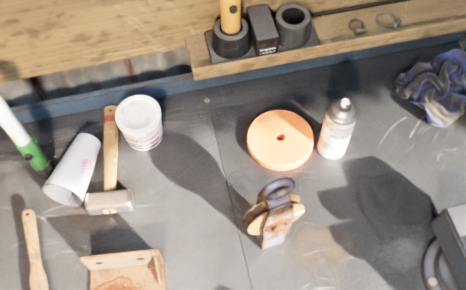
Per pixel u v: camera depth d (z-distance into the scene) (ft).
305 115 3.849
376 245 3.314
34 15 2.929
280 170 3.609
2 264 3.337
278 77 4.041
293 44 3.213
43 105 3.750
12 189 3.619
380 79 3.996
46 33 3.072
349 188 3.530
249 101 3.933
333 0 3.354
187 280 3.244
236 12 2.951
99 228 3.445
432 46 4.149
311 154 3.677
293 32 3.132
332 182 3.558
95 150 3.596
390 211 3.431
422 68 3.861
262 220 2.851
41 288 3.124
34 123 3.902
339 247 3.317
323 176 3.584
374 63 4.079
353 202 3.475
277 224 2.894
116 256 3.059
